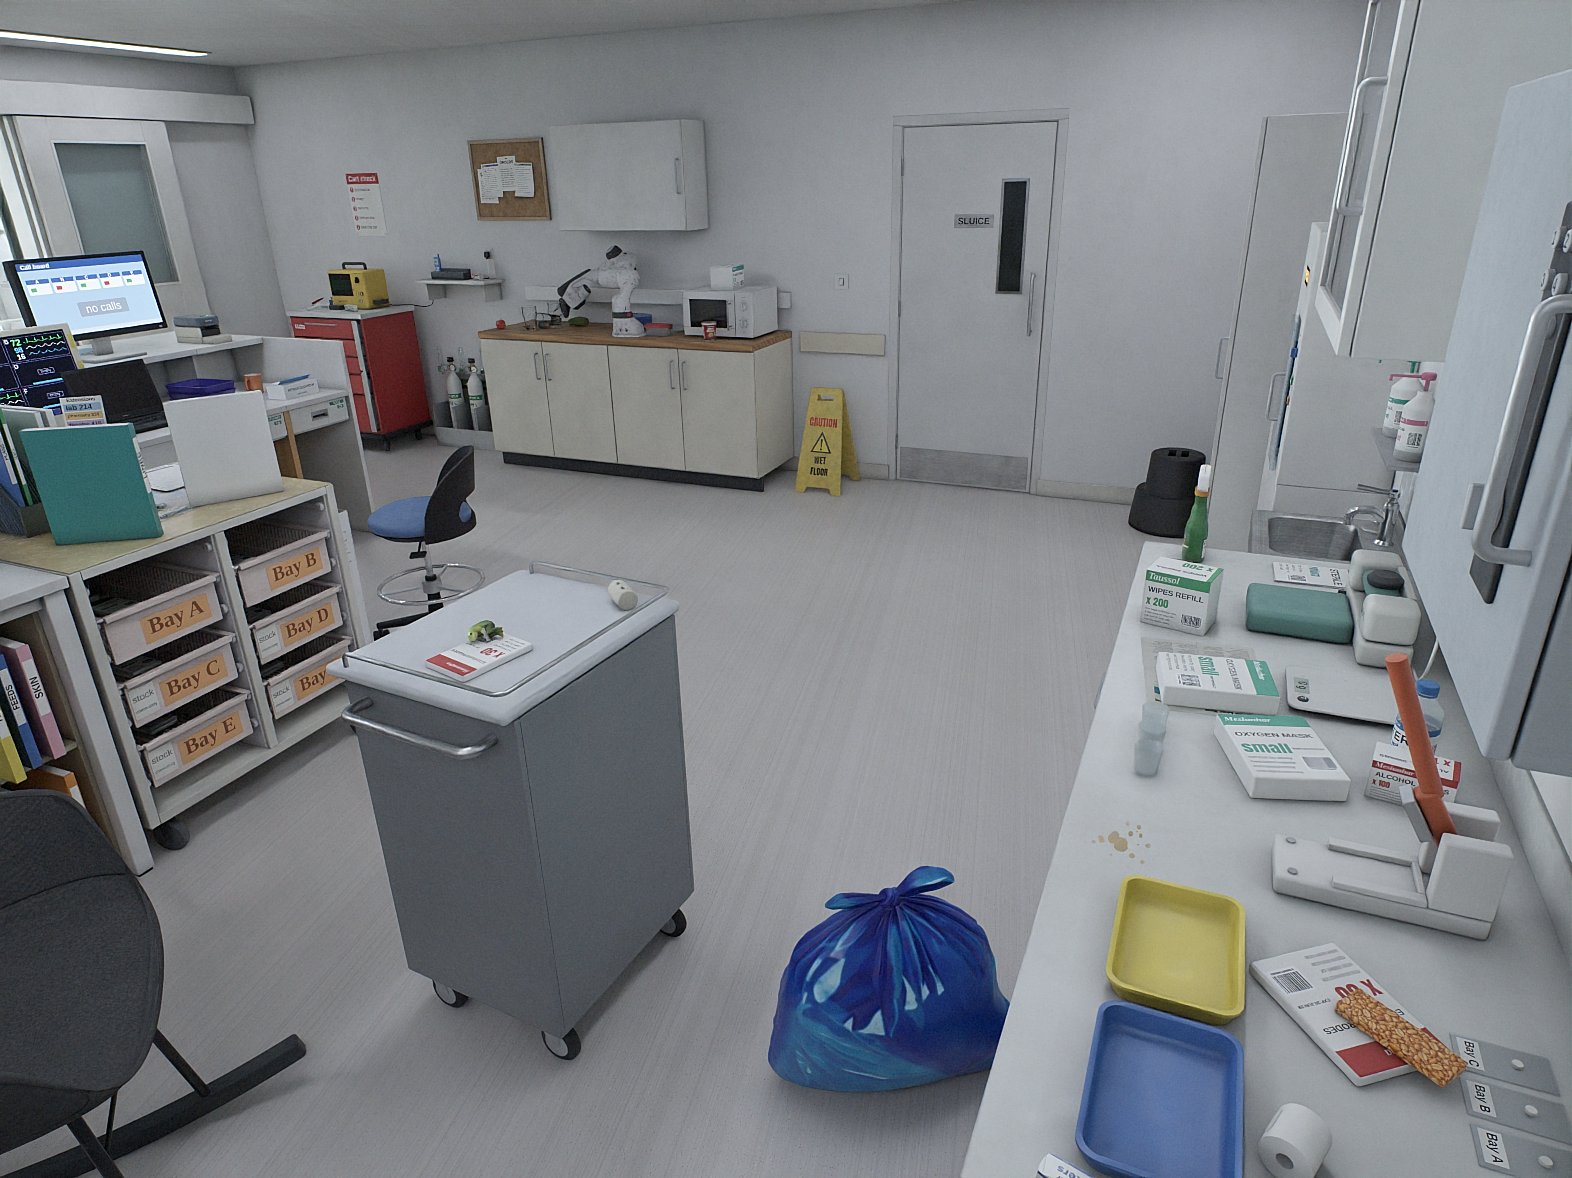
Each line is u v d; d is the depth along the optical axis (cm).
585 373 613.3
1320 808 146.4
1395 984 114.7
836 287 586.1
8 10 469.7
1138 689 180.9
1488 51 136.7
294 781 319.4
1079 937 122.8
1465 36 137.1
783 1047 201.2
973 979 196.4
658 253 626.1
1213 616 204.5
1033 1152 96.1
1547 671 71.4
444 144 660.6
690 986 234.9
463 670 187.0
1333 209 203.2
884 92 536.7
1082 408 555.0
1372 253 150.5
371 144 684.3
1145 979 115.9
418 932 217.7
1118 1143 96.5
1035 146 517.8
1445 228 145.8
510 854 191.2
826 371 609.0
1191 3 467.1
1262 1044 107.3
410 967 224.8
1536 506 71.5
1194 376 525.5
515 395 641.4
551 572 485.2
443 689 183.5
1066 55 495.6
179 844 285.9
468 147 651.4
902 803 301.2
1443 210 145.1
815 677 377.9
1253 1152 95.6
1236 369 378.5
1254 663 180.6
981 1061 203.5
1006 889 264.2
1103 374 543.8
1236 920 122.3
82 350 486.9
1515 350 82.5
